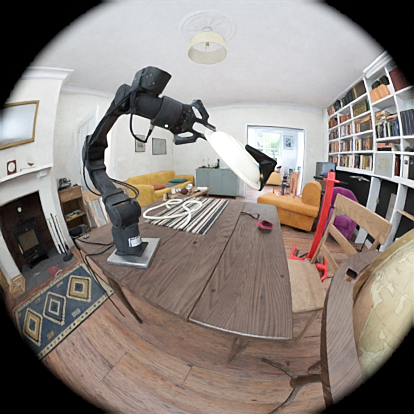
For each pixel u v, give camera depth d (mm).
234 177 3471
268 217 657
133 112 199
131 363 350
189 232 526
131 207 337
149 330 623
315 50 637
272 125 3070
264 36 705
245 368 398
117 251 349
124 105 207
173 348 527
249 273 318
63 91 773
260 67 1419
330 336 83
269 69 1425
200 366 423
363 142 1148
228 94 2612
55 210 1062
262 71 1526
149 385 242
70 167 1450
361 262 191
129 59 967
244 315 206
